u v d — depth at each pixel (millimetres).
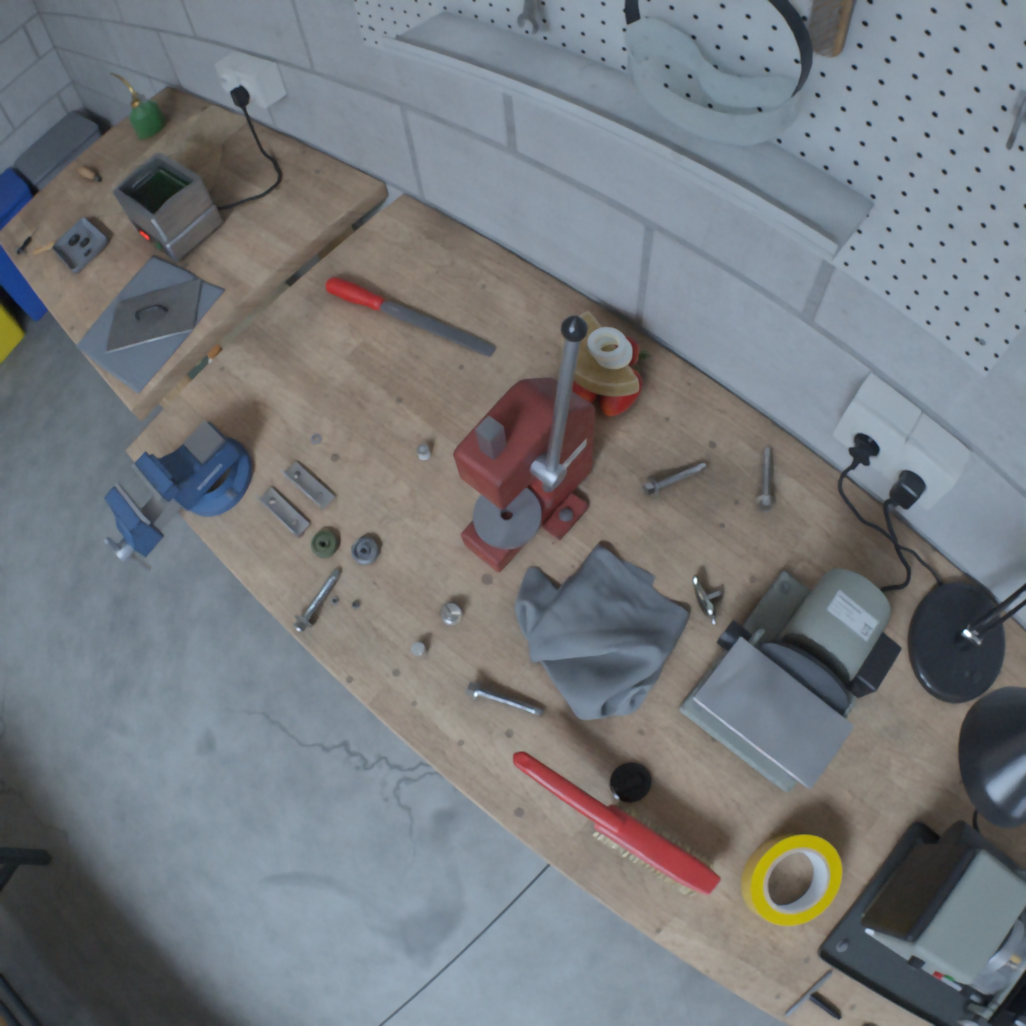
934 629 856
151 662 1851
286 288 1965
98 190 1332
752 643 801
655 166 770
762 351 905
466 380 1056
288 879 1621
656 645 868
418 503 990
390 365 1074
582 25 617
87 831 1668
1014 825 459
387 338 1093
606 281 1036
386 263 1151
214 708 1797
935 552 915
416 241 1164
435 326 1084
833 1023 683
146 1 1147
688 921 768
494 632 920
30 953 1494
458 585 945
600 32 611
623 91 628
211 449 950
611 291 1048
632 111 614
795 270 747
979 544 834
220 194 1263
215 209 1177
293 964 1530
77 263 1238
